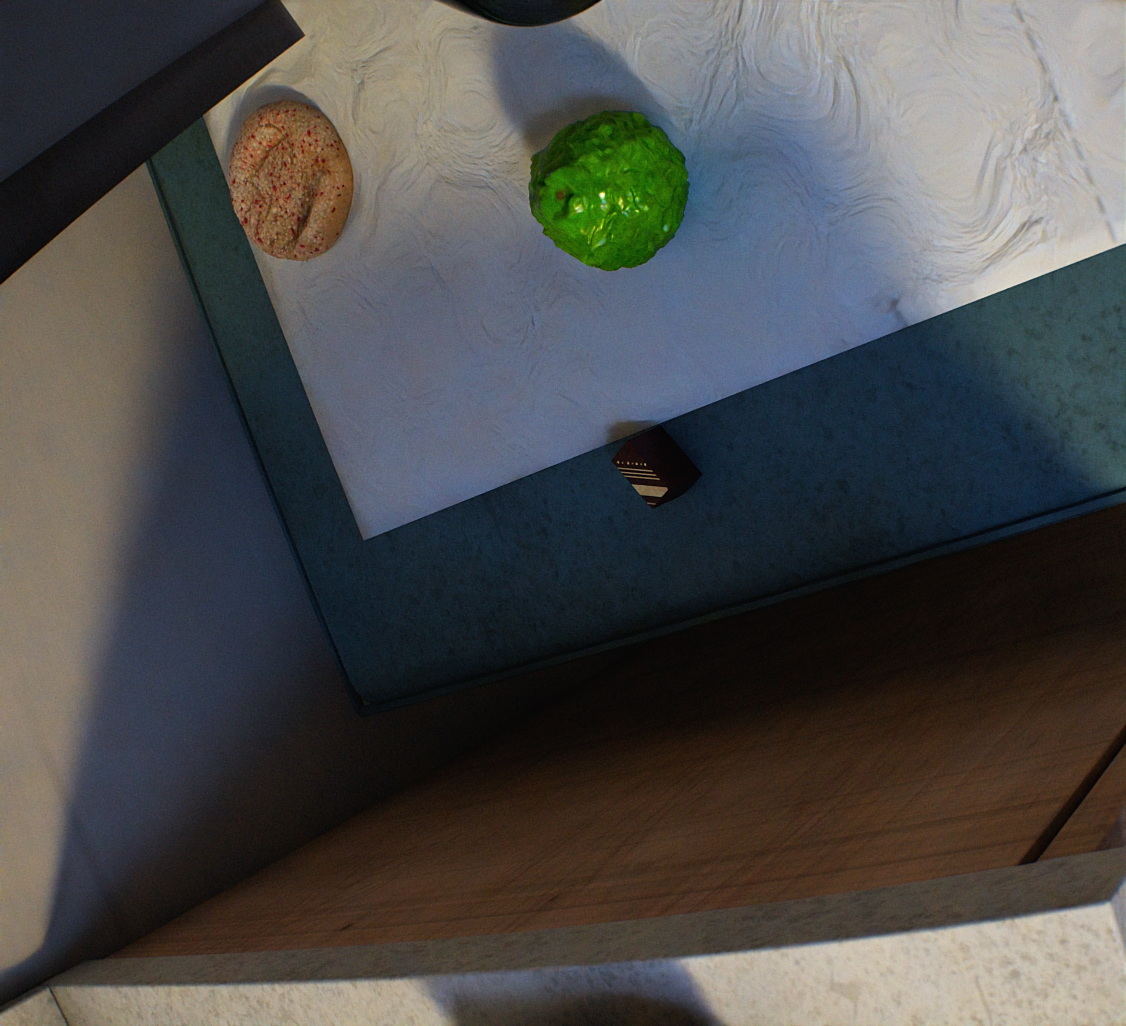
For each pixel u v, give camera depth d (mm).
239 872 763
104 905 701
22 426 736
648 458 591
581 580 655
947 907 358
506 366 648
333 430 723
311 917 626
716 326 579
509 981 449
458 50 616
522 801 697
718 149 557
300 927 615
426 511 700
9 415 732
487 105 615
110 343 787
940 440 535
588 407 627
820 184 535
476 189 631
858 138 521
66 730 713
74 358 769
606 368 616
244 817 775
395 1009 489
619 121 538
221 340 758
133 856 721
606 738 766
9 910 664
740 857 483
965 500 536
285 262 713
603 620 655
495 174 623
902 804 467
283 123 671
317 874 707
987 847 398
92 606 742
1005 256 500
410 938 538
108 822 716
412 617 726
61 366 762
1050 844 384
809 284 550
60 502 742
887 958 361
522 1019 450
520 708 938
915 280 523
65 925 683
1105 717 461
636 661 972
